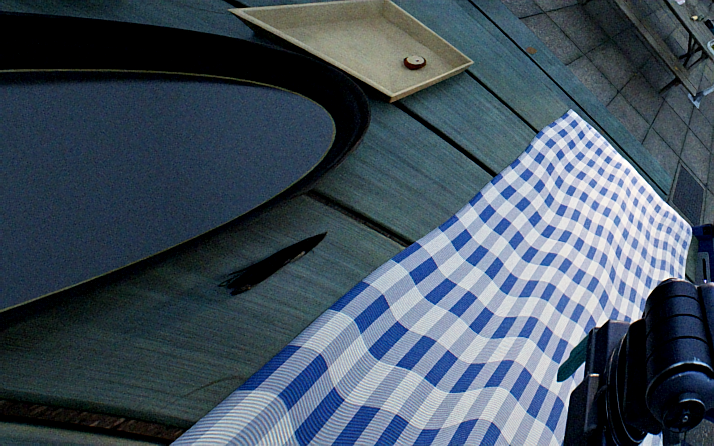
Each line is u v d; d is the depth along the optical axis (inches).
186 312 13.48
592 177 29.21
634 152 51.36
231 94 16.36
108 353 12.66
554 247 23.02
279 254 14.71
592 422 10.80
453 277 18.13
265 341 14.03
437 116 21.60
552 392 19.38
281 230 15.27
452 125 21.98
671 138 91.95
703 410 9.67
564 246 23.65
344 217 16.51
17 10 15.06
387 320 15.97
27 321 11.38
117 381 12.57
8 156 13.32
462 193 20.31
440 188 19.61
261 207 15.01
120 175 13.98
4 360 12.06
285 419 13.73
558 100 31.08
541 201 23.97
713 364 10.30
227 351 13.58
